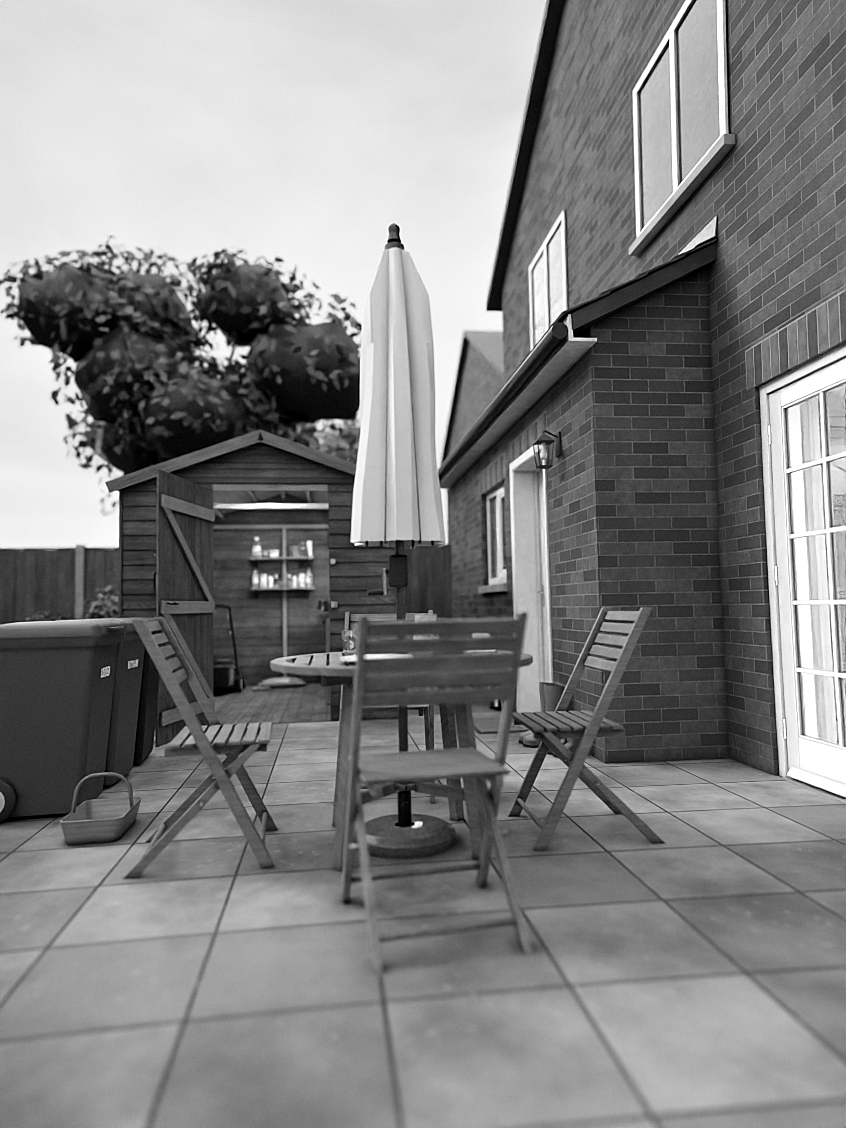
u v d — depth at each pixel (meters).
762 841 2.848
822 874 2.509
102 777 3.693
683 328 4.468
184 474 5.970
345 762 2.655
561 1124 1.337
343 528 6.103
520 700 6.093
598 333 4.398
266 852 2.647
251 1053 1.561
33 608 9.954
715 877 2.485
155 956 2.003
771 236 3.886
